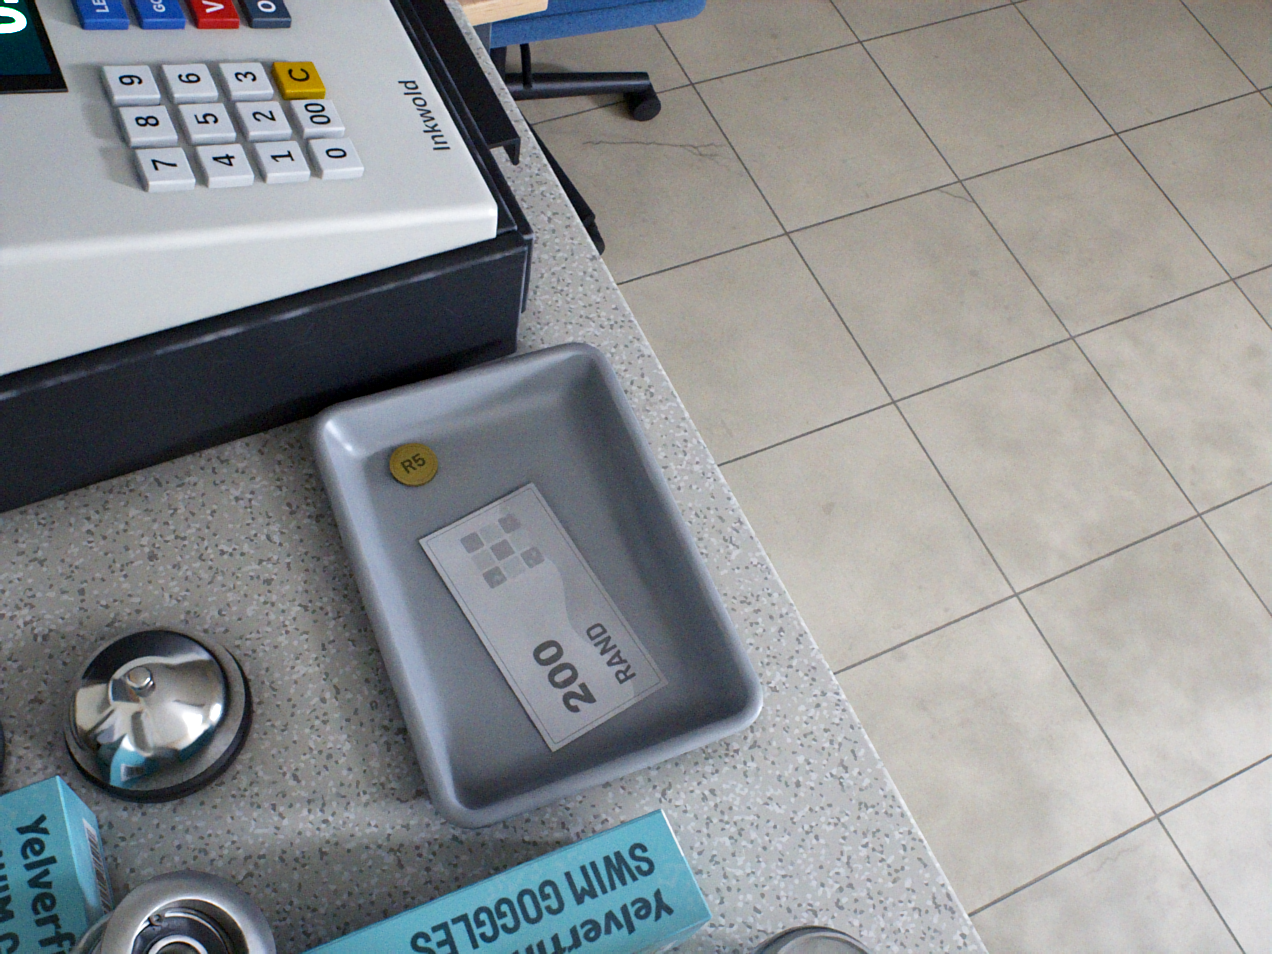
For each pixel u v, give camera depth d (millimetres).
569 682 666
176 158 584
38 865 527
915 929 636
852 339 1955
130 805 611
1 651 637
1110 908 1593
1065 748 1686
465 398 722
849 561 1772
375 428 708
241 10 662
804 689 688
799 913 632
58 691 631
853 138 2156
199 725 594
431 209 635
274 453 710
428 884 613
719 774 659
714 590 675
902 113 2201
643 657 679
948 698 1696
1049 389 1964
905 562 1784
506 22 1541
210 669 607
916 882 647
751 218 2041
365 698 652
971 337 1990
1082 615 1784
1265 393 2021
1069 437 1926
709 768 660
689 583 682
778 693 685
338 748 638
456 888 614
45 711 626
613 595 695
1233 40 2419
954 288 2032
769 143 2123
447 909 541
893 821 661
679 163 2074
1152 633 1787
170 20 632
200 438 691
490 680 663
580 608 687
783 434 1856
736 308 1952
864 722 1663
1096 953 1564
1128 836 1641
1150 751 1701
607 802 644
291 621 665
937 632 1740
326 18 682
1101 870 1614
